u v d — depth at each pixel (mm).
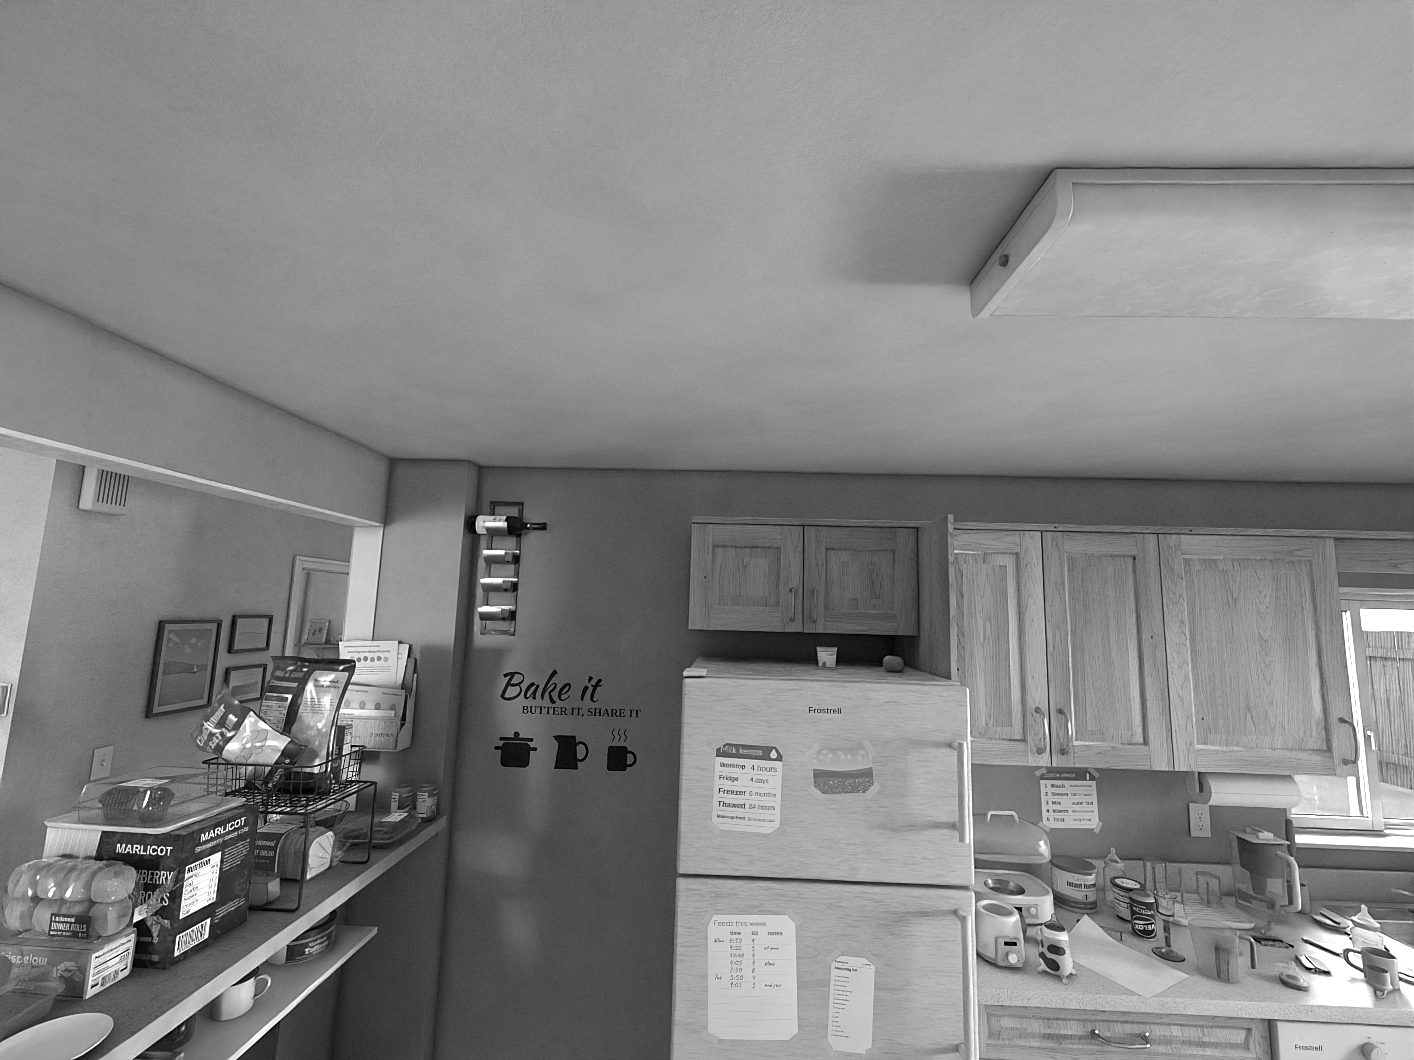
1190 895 2066
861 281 1009
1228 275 850
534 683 2306
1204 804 1965
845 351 1278
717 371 1403
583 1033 2142
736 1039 1440
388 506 2314
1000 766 2211
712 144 723
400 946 2106
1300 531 1964
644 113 680
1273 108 651
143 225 911
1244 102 644
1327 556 1956
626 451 2134
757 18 568
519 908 2203
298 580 3298
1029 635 1956
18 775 2027
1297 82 619
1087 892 1961
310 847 1622
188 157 768
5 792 1992
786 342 1243
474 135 719
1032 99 648
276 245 953
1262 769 1879
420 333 1249
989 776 2208
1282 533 1965
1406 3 538
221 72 642
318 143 738
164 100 681
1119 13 554
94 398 1255
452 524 2296
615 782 2250
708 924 1473
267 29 593
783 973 1452
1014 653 1955
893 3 551
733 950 1462
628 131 706
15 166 793
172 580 2568
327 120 703
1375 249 783
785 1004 1444
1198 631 1942
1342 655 1915
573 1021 2148
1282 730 1893
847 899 1472
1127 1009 1523
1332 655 1916
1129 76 617
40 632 2082
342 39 601
